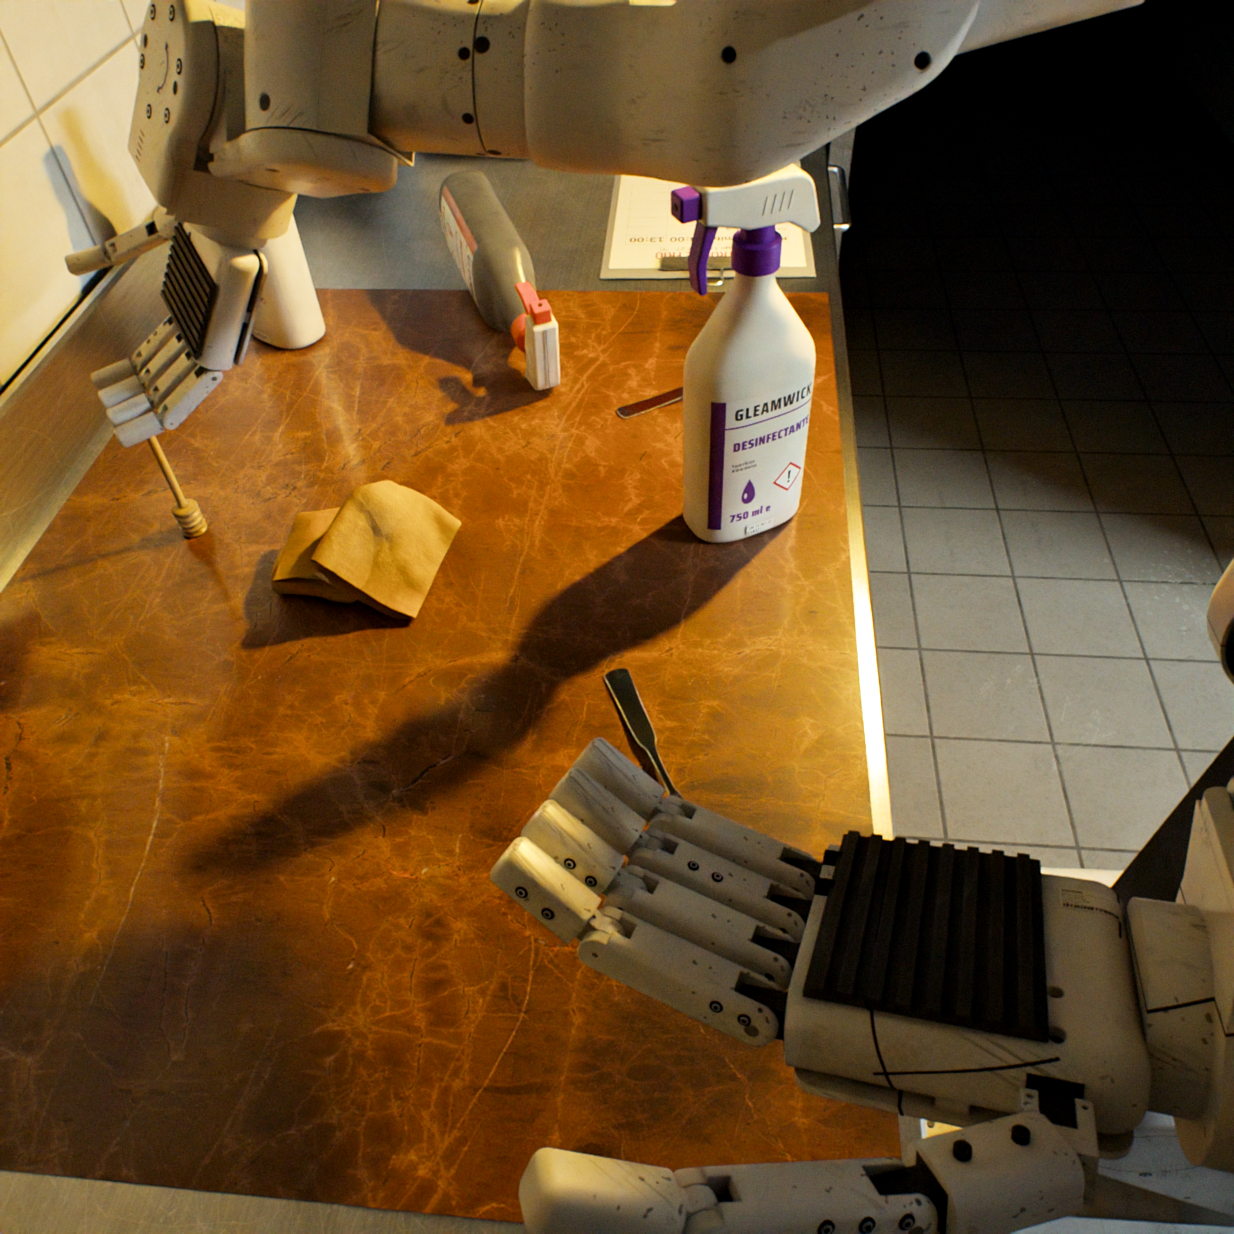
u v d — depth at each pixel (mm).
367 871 603
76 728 688
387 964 563
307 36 500
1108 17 4062
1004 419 2309
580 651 715
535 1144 497
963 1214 202
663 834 313
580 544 791
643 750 654
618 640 720
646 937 271
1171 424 2269
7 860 620
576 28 477
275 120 511
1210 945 242
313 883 600
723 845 316
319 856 612
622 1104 507
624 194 1201
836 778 633
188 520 803
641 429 889
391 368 973
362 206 1220
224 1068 528
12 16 840
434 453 879
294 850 615
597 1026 535
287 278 947
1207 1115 234
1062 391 2372
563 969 557
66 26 907
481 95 498
